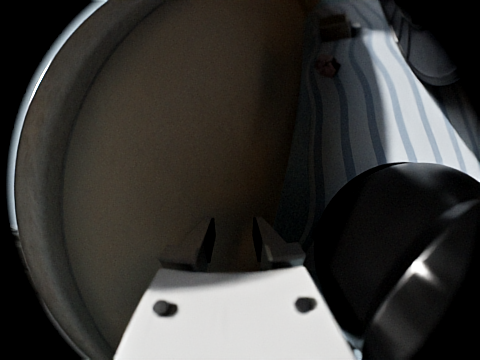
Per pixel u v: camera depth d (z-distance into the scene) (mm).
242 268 218
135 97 69
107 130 60
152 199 96
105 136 60
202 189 133
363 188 60
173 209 112
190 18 69
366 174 84
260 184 213
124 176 76
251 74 153
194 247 57
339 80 110
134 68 59
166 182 103
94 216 59
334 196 100
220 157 144
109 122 59
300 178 134
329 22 87
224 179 154
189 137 112
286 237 133
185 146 111
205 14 76
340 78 109
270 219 263
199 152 123
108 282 63
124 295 72
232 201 170
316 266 98
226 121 140
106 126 59
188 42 81
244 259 217
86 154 51
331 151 114
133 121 73
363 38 79
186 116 105
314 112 130
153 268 99
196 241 66
